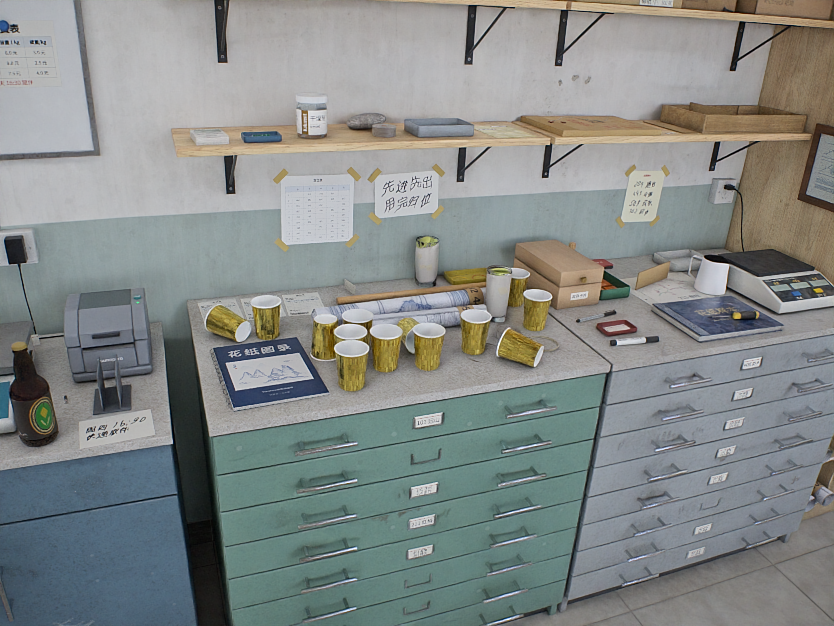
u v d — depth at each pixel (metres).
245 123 1.810
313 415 1.468
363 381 1.553
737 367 1.898
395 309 1.857
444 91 1.963
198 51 1.697
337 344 1.541
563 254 2.090
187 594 1.631
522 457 1.747
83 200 1.747
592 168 2.246
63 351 1.731
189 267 1.918
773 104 2.308
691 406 1.875
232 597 1.607
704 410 1.925
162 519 1.518
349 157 1.947
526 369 1.672
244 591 1.612
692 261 2.428
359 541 1.672
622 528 2.019
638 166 2.306
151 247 1.858
